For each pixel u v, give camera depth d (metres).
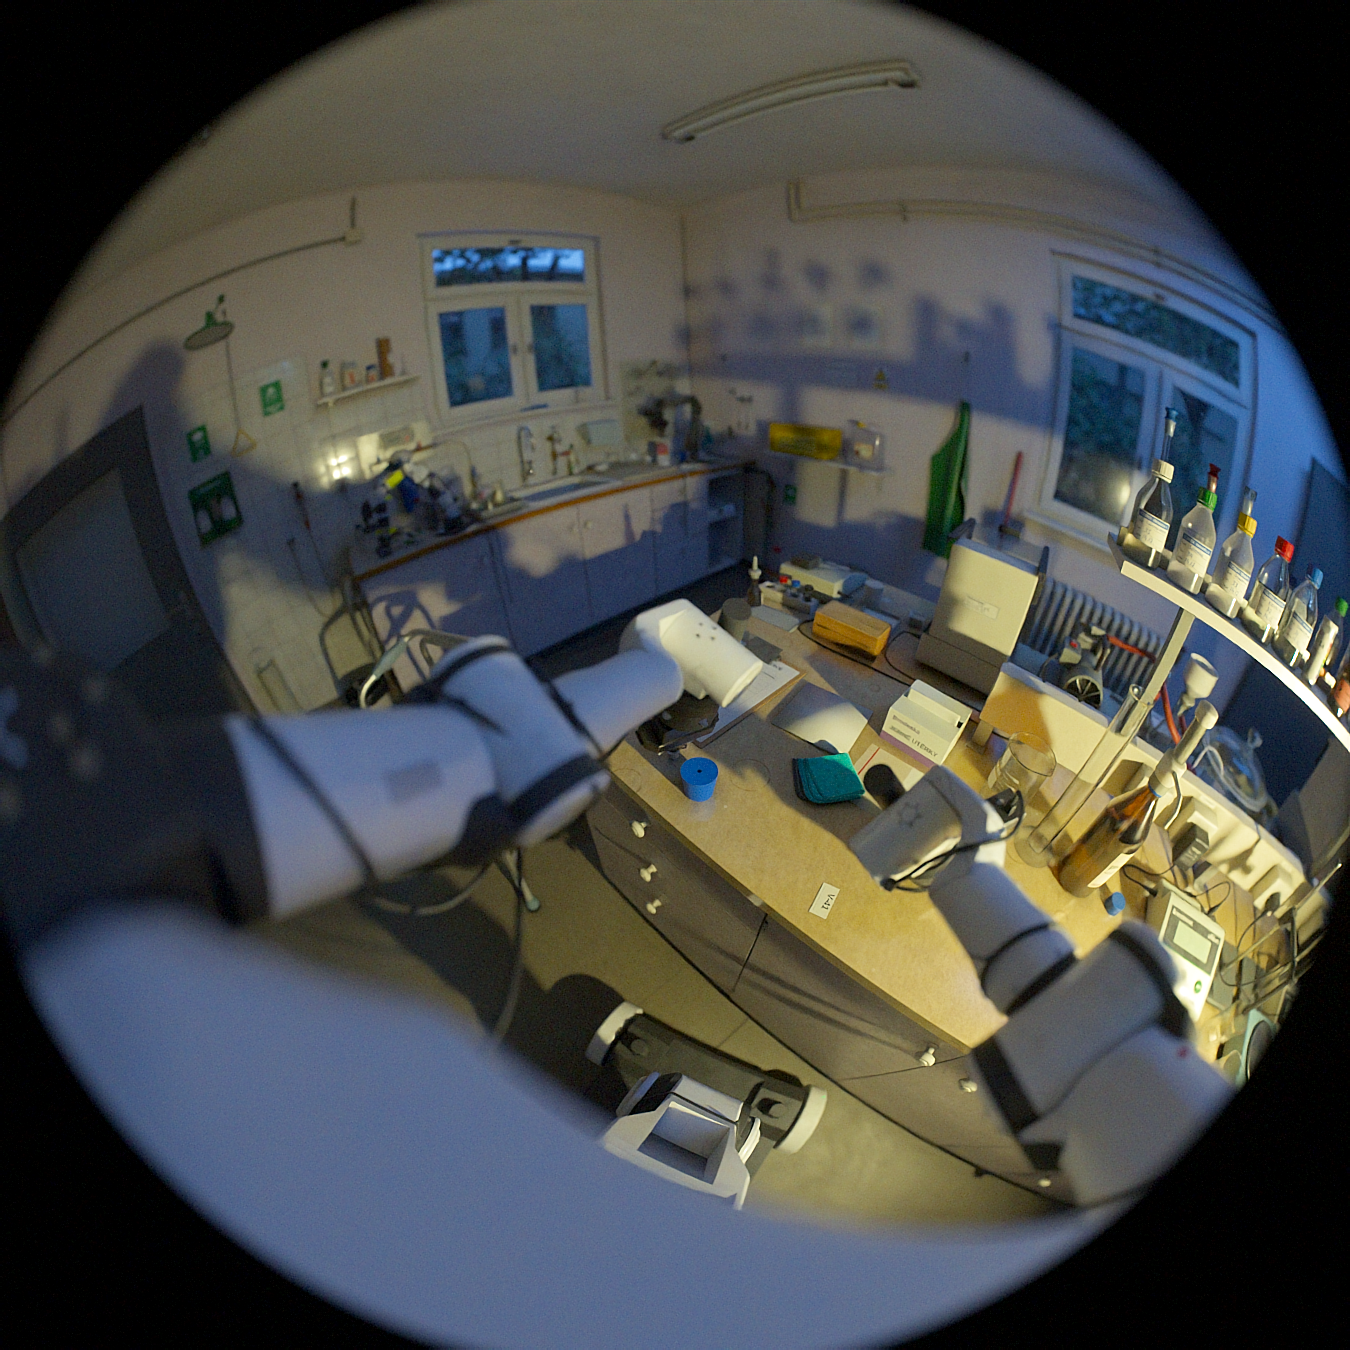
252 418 1.198
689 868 0.710
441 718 0.227
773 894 0.521
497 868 1.391
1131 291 0.550
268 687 1.671
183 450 0.983
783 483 2.751
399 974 1.024
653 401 2.744
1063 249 0.683
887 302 1.578
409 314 1.482
